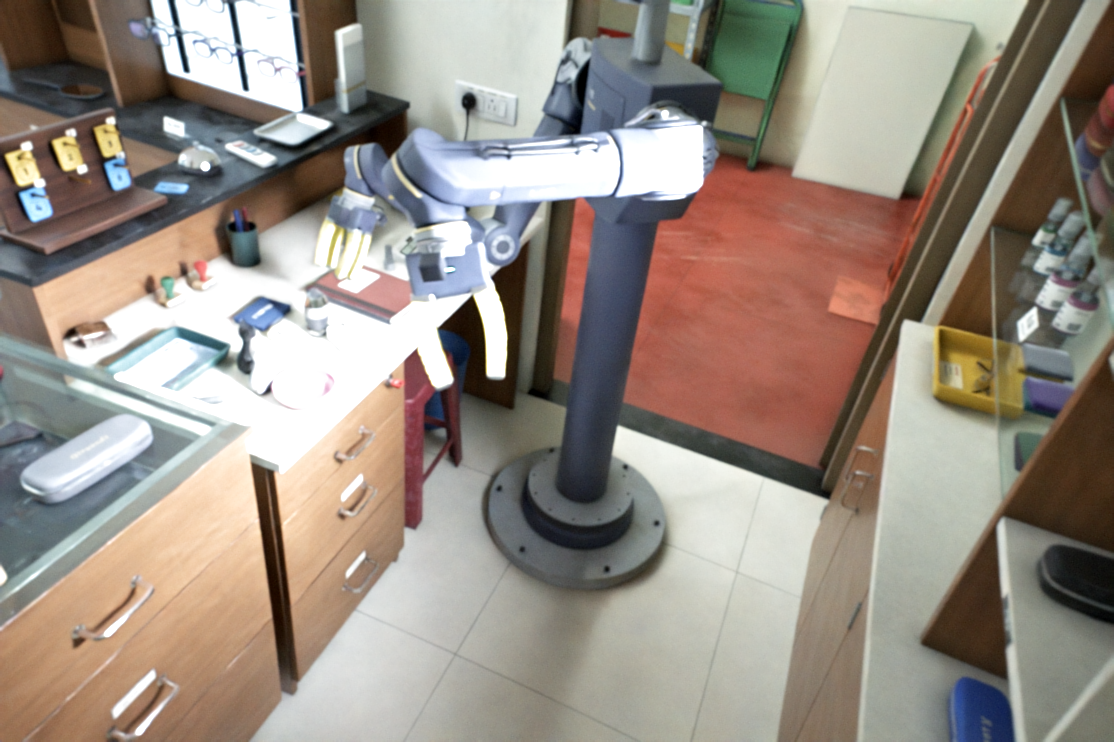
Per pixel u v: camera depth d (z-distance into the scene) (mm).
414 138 883
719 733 1967
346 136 2127
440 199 899
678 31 4812
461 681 1997
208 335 1712
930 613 1236
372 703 1935
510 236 1878
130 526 1178
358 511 1790
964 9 4262
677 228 4153
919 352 1815
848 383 3185
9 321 1544
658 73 1575
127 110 2604
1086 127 1589
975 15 4259
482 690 1984
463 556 2296
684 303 3554
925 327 1904
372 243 2161
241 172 1869
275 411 1586
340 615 1980
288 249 2087
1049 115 1599
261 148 1985
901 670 1152
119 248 1582
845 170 4731
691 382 3083
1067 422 937
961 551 1344
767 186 4703
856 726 1160
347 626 2088
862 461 1887
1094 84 1552
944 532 1374
